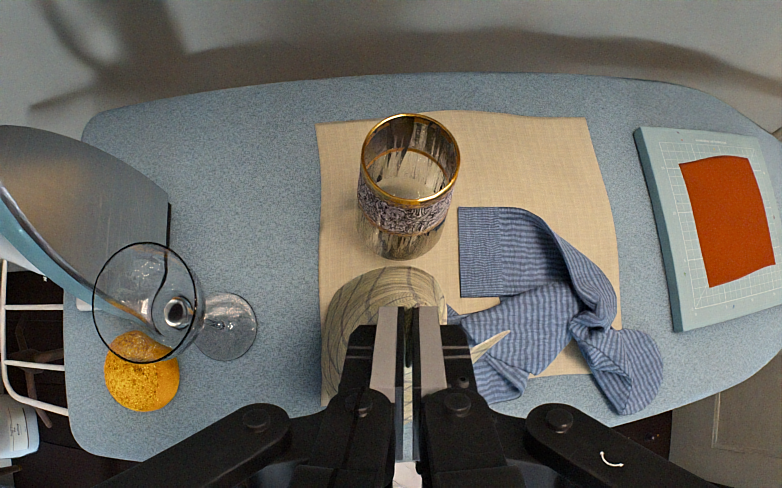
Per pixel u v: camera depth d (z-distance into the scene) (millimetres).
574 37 496
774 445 706
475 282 402
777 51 452
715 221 410
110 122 441
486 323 376
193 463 68
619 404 364
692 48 489
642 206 430
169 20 411
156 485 62
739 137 441
